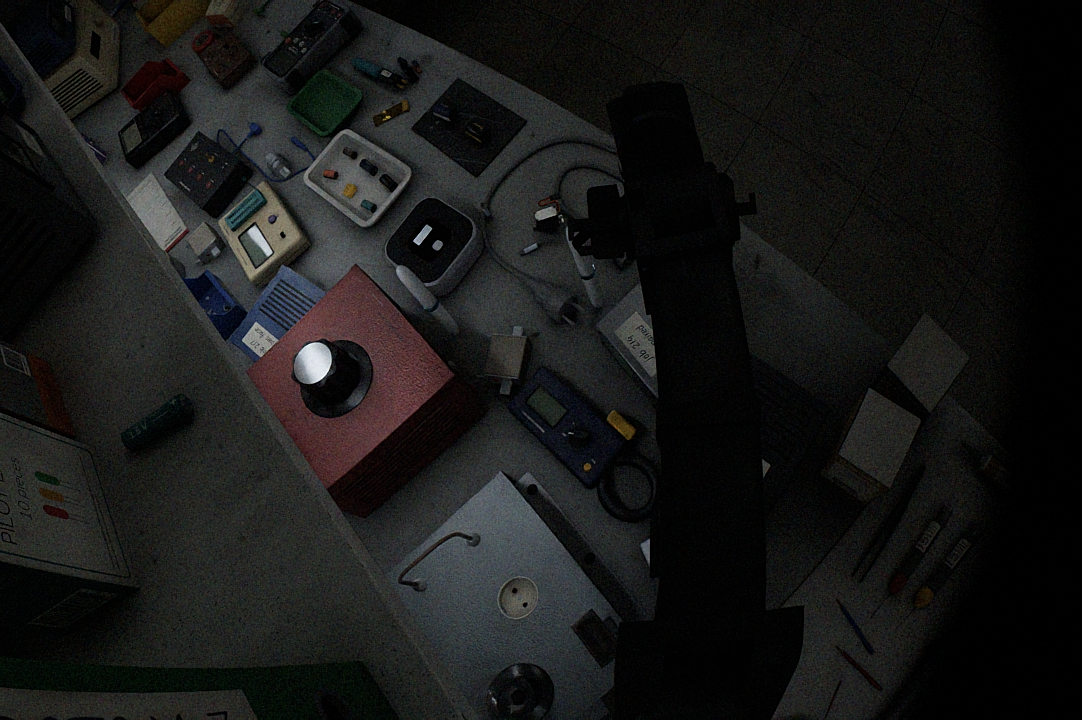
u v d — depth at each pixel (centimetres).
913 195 76.7
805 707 29.9
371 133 101.0
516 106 83.7
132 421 43.8
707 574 19.0
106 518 40.0
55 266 55.4
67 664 15.6
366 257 92.1
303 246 99.2
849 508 35.1
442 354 76.6
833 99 97.3
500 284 75.6
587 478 55.9
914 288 72.6
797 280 47.4
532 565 52.1
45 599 34.8
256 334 92.6
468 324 76.7
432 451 69.8
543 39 169.6
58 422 46.6
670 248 27.9
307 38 114.4
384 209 90.8
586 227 47.2
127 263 51.6
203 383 41.1
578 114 153.1
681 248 27.4
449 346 77.3
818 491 38.4
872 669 26.5
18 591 33.4
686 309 26.1
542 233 74.0
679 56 134.5
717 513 20.1
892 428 29.2
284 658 28.9
